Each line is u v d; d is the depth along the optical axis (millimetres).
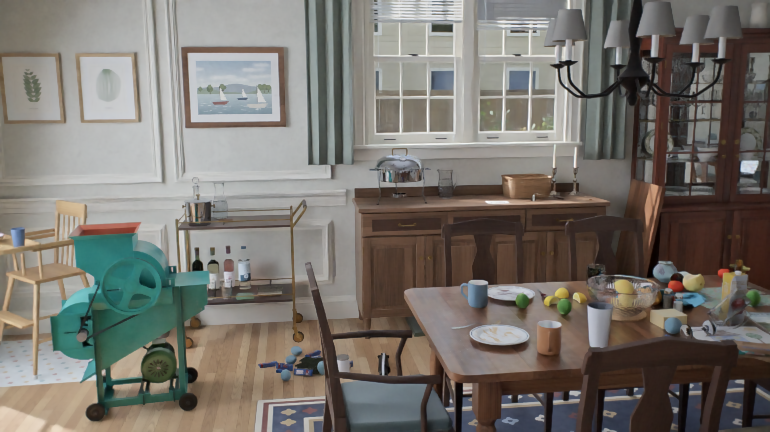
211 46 4719
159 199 4813
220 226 4479
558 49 2763
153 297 3488
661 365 1838
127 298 3457
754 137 5321
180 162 4801
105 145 4733
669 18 2245
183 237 4875
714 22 2380
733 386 3909
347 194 5016
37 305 4112
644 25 2266
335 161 4864
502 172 5147
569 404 3696
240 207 4918
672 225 4878
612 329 2593
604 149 5140
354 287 5139
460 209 4600
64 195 4750
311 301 5095
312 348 4548
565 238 4751
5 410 3680
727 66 4841
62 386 3979
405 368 4208
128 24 4625
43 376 4118
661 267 3199
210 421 3542
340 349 4527
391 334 2904
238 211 4860
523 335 2489
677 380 2378
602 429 3420
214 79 4744
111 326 3458
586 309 2833
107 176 4758
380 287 4631
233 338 4744
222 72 4743
